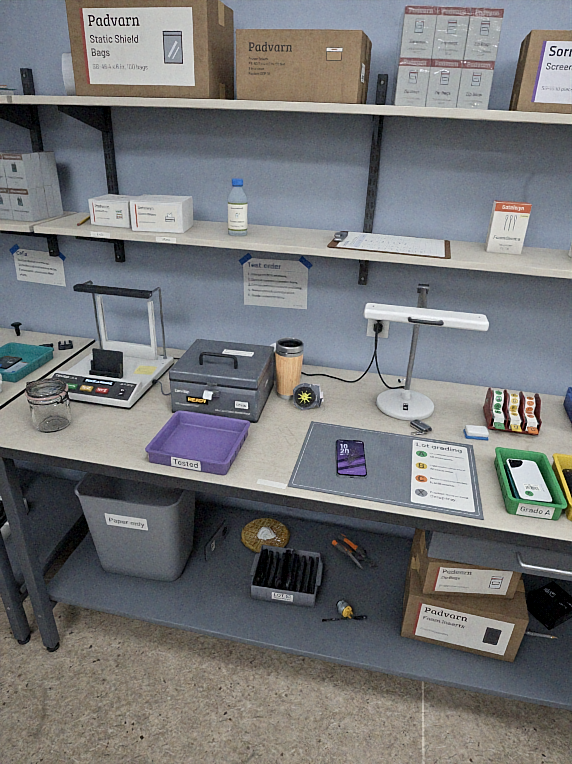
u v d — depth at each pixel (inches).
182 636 73.30
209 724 62.66
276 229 61.94
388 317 47.25
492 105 54.28
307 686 67.41
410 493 47.47
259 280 68.27
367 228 61.66
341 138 58.77
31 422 56.00
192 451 52.11
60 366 69.23
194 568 72.81
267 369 59.77
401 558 75.80
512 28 50.98
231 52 54.80
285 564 70.47
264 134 60.27
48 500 84.17
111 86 51.32
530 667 60.90
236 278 68.85
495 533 43.97
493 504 46.63
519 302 62.62
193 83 49.80
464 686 58.95
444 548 47.28
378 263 64.12
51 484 87.78
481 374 67.63
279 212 63.89
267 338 71.78
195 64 49.03
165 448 52.40
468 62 45.63
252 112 59.48
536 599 67.77
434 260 51.99
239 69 48.72
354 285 65.97
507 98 53.72
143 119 62.31
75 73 51.40
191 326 73.41
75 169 66.81
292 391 62.00
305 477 49.05
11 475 57.22
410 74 46.61
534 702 57.80
